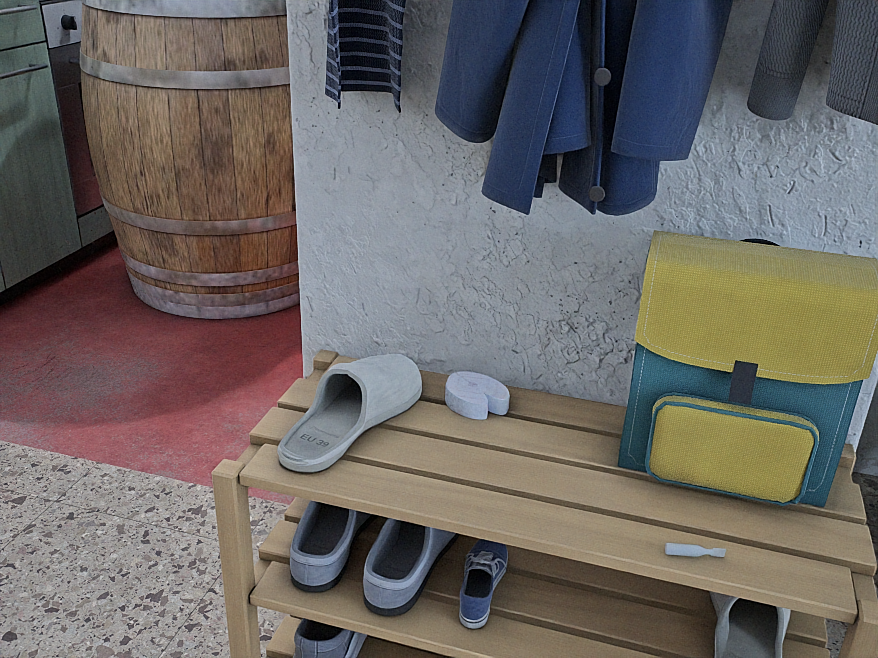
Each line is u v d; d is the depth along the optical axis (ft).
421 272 4.054
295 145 3.964
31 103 7.671
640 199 3.365
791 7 2.859
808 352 3.083
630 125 2.922
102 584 4.944
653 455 3.375
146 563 5.102
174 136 6.937
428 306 4.123
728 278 3.069
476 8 3.063
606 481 3.471
